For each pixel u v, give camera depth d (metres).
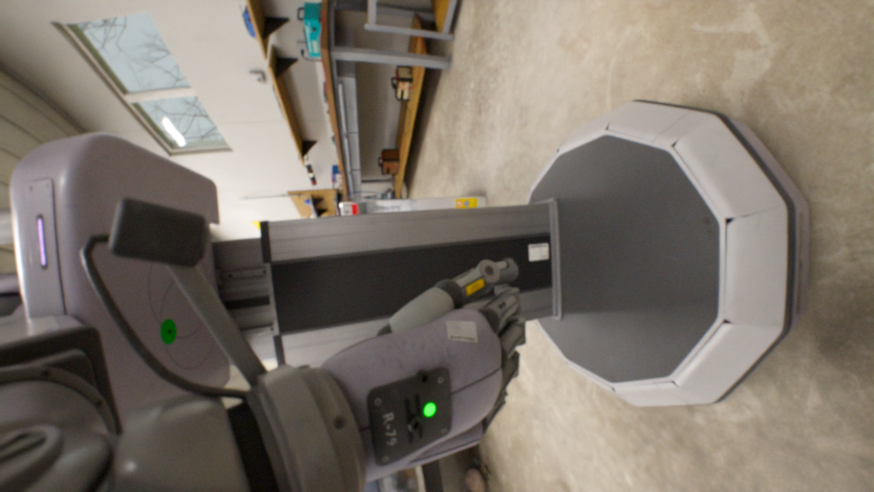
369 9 1.333
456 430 0.122
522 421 1.243
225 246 0.412
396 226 0.489
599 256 0.493
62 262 0.166
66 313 0.168
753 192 0.278
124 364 0.206
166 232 0.071
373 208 1.491
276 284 0.430
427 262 0.510
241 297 0.423
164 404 0.064
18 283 0.188
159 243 0.070
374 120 2.766
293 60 1.957
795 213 0.254
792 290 0.261
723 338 0.304
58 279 0.164
